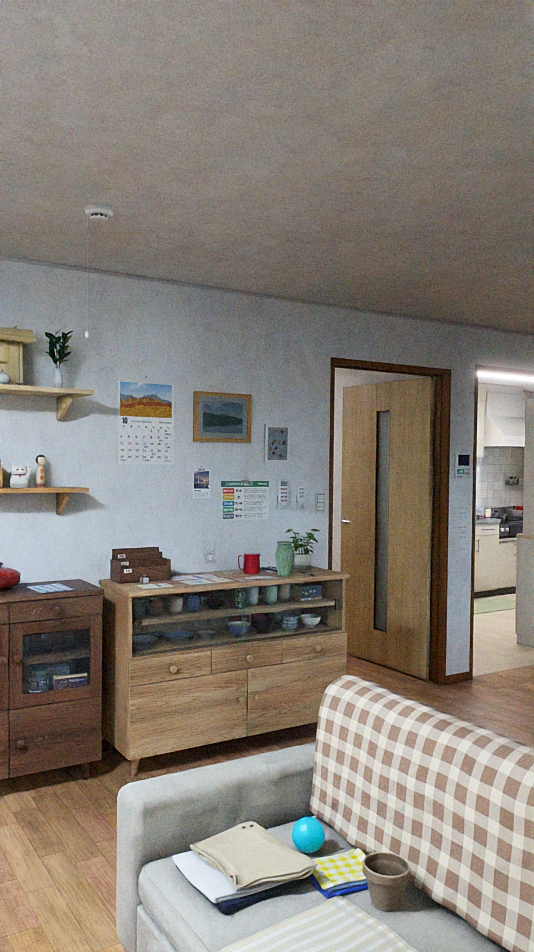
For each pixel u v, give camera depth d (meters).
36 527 3.632
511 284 3.969
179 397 4.002
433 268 3.664
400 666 5.343
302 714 3.954
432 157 2.345
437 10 1.588
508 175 2.484
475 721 4.352
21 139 2.246
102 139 2.240
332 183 2.571
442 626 5.059
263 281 3.962
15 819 3.101
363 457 5.658
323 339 4.475
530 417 6.150
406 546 5.285
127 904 2.048
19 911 2.468
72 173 2.507
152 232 3.140
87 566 3.769
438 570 5.082
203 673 3.643
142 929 1.988
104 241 3.275
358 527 5.711
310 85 1.908
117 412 3.826
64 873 2.698
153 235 3.181
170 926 1.815
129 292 3.839
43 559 3.654
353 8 1.584
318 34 1.681
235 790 2.183
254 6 1.581
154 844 2.055
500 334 5.255
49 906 2.497
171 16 1.620
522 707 4.615
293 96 1.966
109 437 3.808
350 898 1.840
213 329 4.094
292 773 2.287
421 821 1.877
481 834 1.726
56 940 2.320
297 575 4.001
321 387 4.478
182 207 2.829
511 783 1.693
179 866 1.922
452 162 2.382
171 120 2.111
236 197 2.716
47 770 3.597
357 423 5.712
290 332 4.352
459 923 1.750
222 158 2.370
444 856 1.804
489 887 1.689
